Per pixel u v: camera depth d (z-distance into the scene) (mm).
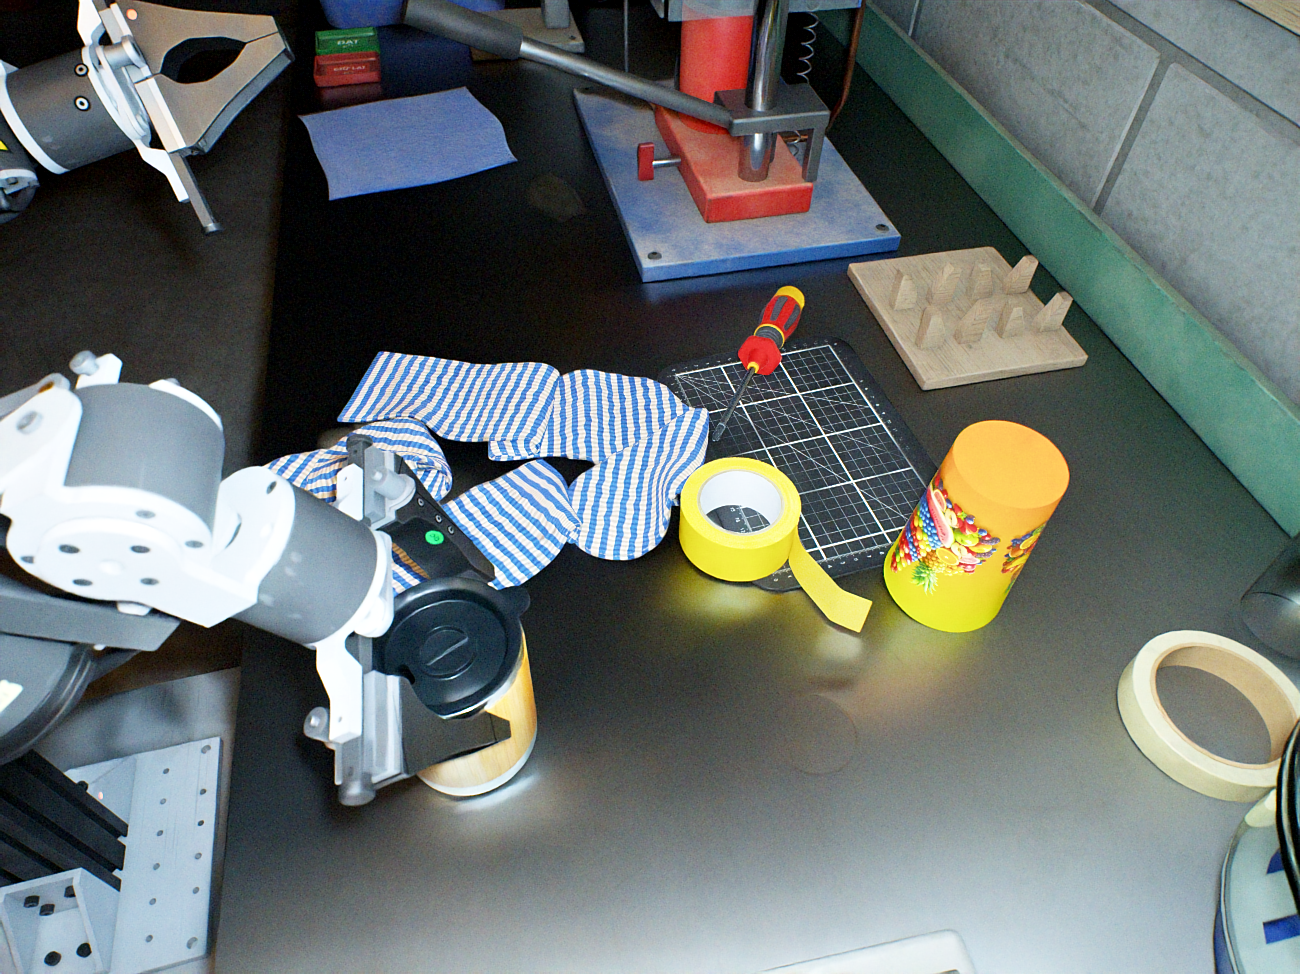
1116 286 738
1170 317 686
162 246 2209
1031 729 513
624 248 838
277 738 501
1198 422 676
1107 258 743
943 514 498
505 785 485
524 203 888
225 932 433
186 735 845
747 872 456
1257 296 634
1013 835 472
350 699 336
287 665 533
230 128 2627
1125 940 438
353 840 464
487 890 448
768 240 819
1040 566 593
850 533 604
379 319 759
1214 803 485
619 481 629
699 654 543
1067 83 791
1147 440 676
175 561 277
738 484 603
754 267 816
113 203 2339
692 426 645
